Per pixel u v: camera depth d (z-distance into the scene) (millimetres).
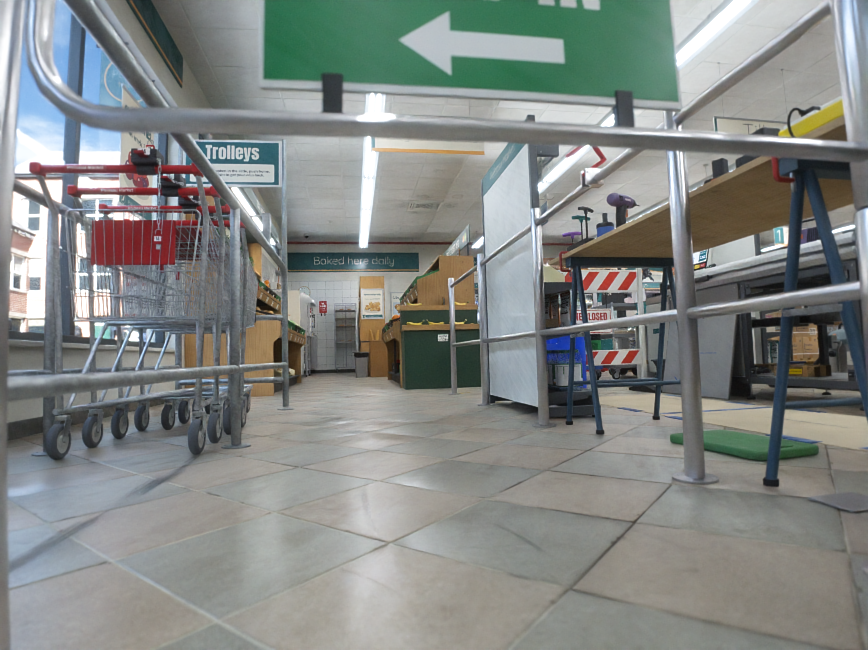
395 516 1054
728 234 1834
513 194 2894
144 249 1863
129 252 1854
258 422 2731
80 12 834
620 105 636
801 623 578
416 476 1408
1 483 508
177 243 2408
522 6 628
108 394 3177
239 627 618
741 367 3199
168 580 756
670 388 3764
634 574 738
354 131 582
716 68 5098
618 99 636
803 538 841
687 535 886
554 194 9213
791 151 667
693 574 728
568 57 632
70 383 783
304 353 10572
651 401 3218
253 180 3474
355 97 5566
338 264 12346
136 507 1149
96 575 773
